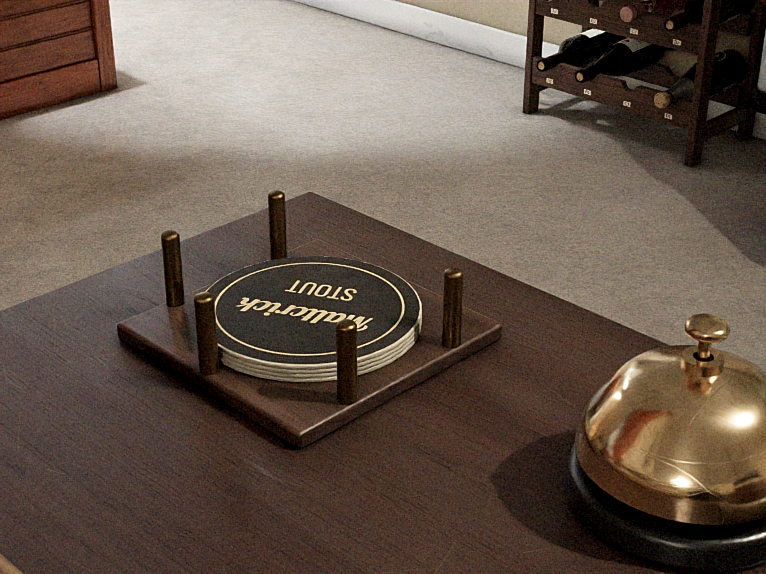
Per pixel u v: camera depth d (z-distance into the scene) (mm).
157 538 432
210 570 418
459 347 530
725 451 408
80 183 2835
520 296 585
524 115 3227
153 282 595
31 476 462
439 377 523
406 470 467
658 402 418
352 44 3740
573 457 455
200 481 460
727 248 2565
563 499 452
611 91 3027
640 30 2912
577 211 2718
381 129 3136
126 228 2632
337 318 533
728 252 2549
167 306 558
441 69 3543
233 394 497
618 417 425
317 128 3140
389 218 2682
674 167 2933
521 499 452
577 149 3027
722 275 2461
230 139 3073
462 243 2579
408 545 429
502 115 3226
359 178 2868
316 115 3220
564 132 3125
